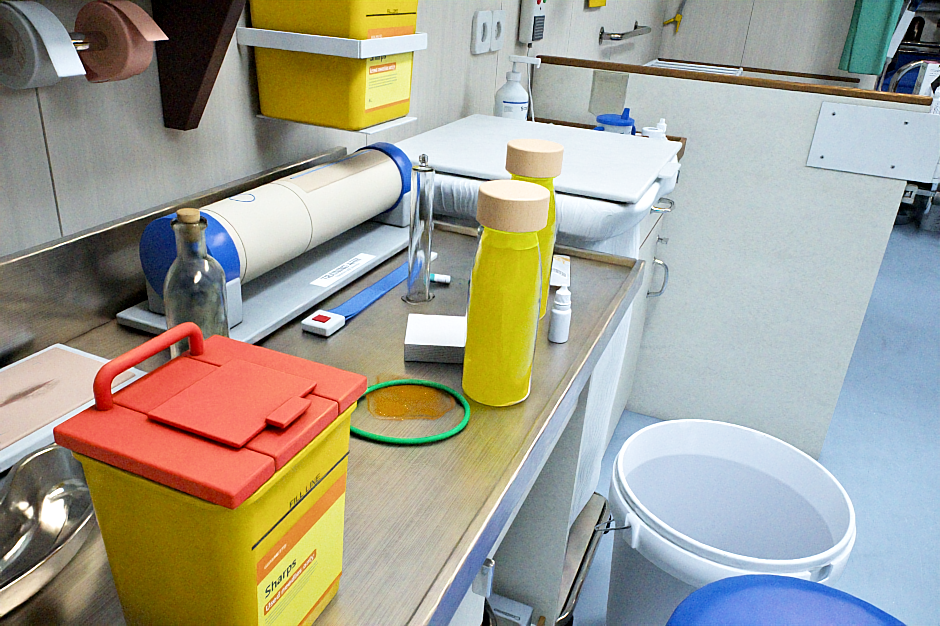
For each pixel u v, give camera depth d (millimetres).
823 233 1823
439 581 467
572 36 2248
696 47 3677
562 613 1418
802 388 1984
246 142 962
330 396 393
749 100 1779
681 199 1926
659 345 2098
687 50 3698
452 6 1437
